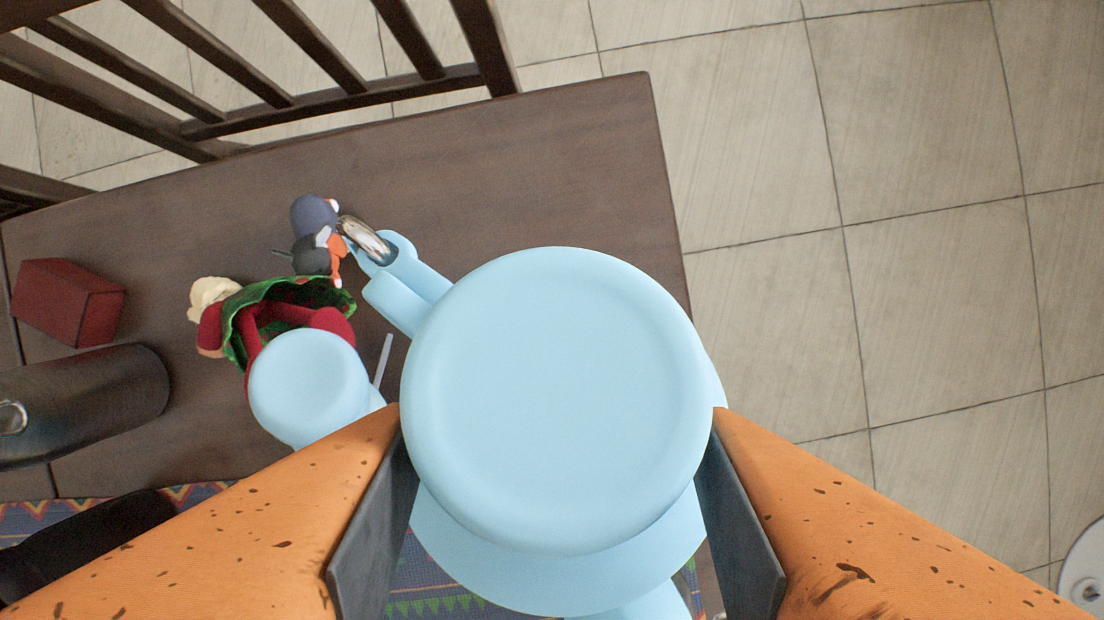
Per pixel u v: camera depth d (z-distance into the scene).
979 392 1.279
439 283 0.136
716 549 0.112
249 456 0.556
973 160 1.239
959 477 1.296
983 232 1.251
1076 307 1.257
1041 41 1.211
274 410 0.341
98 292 0.508
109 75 1.275
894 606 0.071
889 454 1.296
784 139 1.249
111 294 0.526
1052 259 1.250
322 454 0.107
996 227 1.250
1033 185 1.239
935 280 1.263
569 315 0.114
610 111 0.522
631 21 1.238
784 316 1.278
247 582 0.074
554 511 0.105
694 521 0.150
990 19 1.212
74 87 0.546
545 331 0.113
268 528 0.085
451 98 1.261
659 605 0.378
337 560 0.082
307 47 0.582
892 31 1.222
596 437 0.108
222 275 0.543
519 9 1.242
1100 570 1.274
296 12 0.520
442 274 0.537
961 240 1.254
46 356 0.555
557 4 1.239
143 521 0.504
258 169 0.534
